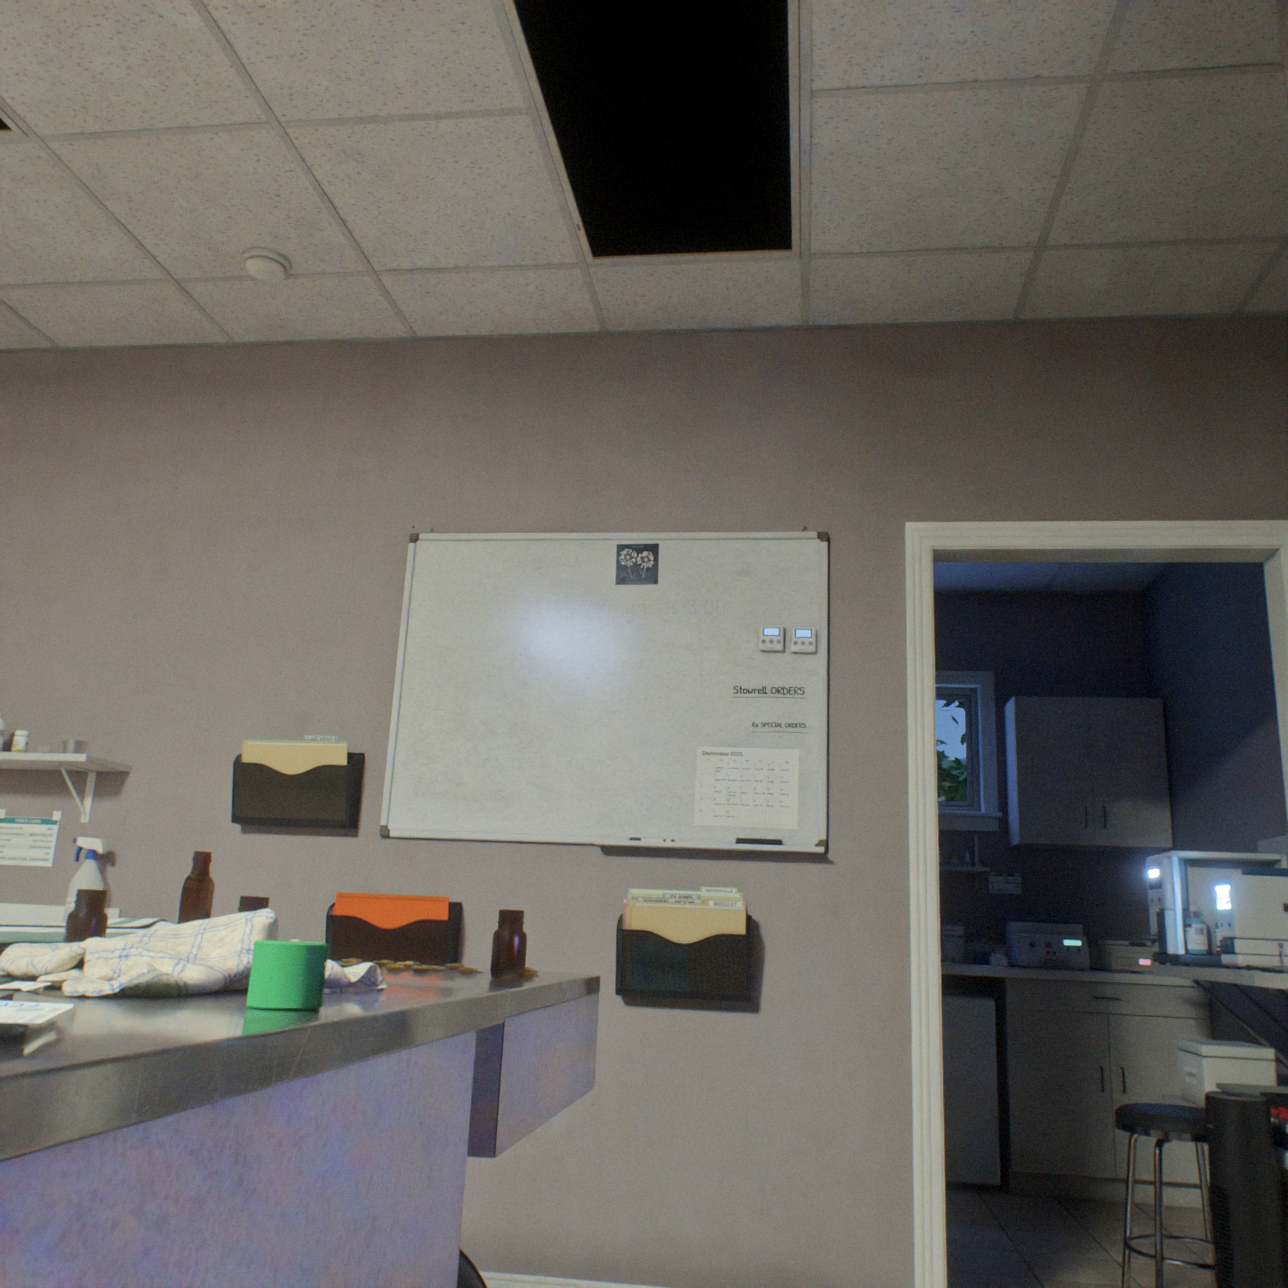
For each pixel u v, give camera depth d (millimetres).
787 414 3343
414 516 3421
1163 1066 4702
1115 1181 4686
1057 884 5483
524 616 3281
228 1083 658
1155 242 2914
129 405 3654
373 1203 915
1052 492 3178
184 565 3482
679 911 2926
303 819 3159
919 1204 2758
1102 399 3227
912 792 3006
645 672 3191
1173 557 3165
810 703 3107
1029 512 3172
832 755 3075
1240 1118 2854
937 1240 2740
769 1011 2931
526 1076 1376
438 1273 1080
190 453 3579
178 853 3251
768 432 3337
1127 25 2241
